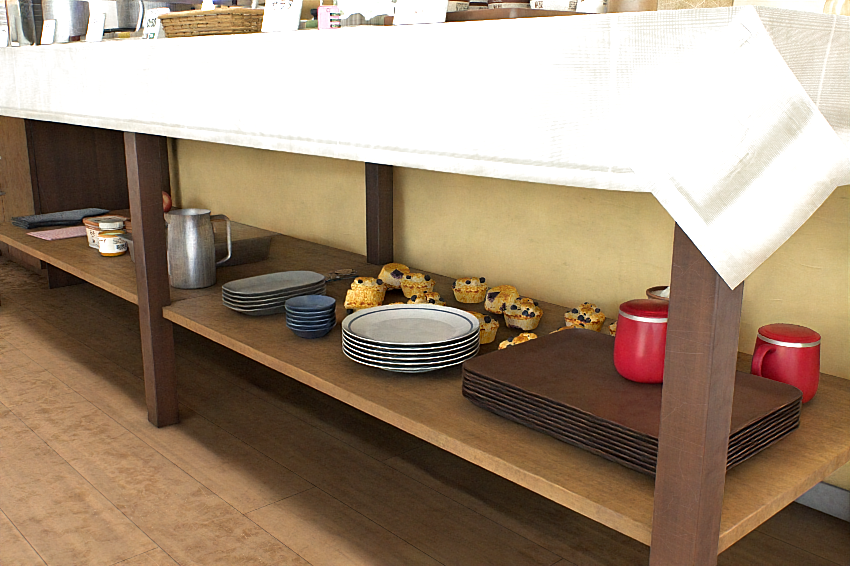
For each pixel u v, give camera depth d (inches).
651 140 27.19
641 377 45.67
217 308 67.99
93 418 72.17
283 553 52.09
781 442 43.70
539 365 49.05
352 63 41.17
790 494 39.08
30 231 100.06
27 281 118.65
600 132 31.34
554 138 32.85
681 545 33.05
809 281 55.49
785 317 57.12
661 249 63.42
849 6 37.11
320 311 59.58
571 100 31.92
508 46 33.64
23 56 75.66
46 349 89.90
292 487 60.32
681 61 28.32
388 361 53.78
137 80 59.21
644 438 38.90
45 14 84.72
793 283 56.32
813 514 56.79
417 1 40.40
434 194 81.08
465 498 58.82
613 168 31.17
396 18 41.33
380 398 49.45
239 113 49.78
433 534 54.25
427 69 37.37
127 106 61.15
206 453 65.63
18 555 51.82
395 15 41.39
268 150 101.68
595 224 67.56
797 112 26.00
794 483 39.36
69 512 56.86
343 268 81.75
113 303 107.59
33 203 111.21
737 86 26.05
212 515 56.51
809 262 55.29
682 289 31.14
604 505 37.34
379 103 40.19
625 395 44.55
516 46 33.33
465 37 35.33
